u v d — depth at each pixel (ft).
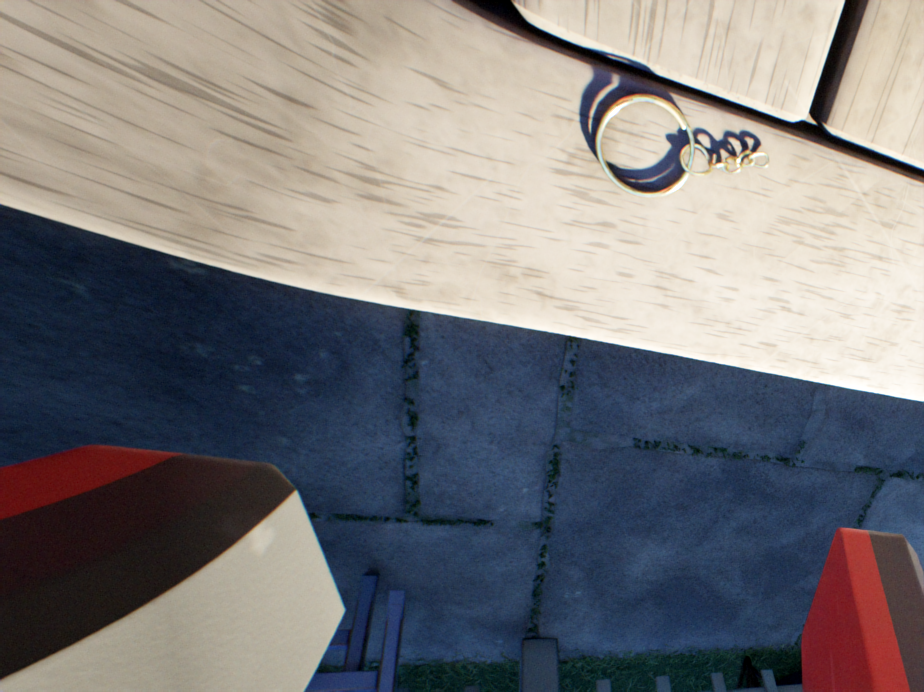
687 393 3.549
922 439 4.357
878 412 4.071
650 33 0.511
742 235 0.646
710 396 3.607
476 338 2.994
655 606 4.662
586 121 0.538
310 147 0.501
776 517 4.428
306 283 0.555
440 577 3.873
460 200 0.547
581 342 3.178
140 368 2.731
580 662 4.786
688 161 0.578
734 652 5.385
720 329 0.706
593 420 3.483
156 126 0.490
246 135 0.494
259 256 0.537
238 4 0.463
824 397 3.872
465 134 0.517
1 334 2.635
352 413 3.036
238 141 0.496
